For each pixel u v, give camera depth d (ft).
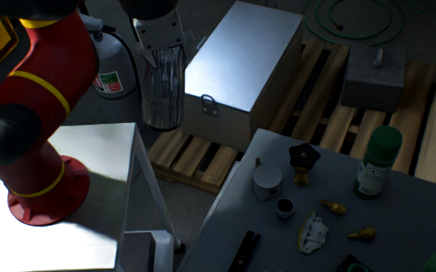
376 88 6.699
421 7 9.451
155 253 5.595
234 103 6.041
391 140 2.871
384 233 3.201
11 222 3.445
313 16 9.539
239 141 6.586
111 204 3.479
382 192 3.414
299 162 3.262
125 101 7.001
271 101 6.901
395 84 6.581
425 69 7.597
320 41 8.268
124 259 5.227
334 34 9.058
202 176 6.637
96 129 3.992
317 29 9.252
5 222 3.449
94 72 3.008
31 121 2.586
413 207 3.313
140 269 5.134
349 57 7.044
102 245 3.262
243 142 6.558
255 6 7.406
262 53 6.645
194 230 6.538
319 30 9.227
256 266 3.118
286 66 7.100
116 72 6.496
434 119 6.195
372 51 7.075
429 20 9.160
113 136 3.923
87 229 3.355
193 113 6.559
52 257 3.232
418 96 7.221
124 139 3.892
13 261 3.235
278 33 6.914
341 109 7.170
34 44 2.806
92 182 3.626
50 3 1.289
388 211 3.308
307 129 6.962
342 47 8.116
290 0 9.969
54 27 2.713
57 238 3.327
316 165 3.618
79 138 3.939
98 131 3.974
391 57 6.954
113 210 3.443
